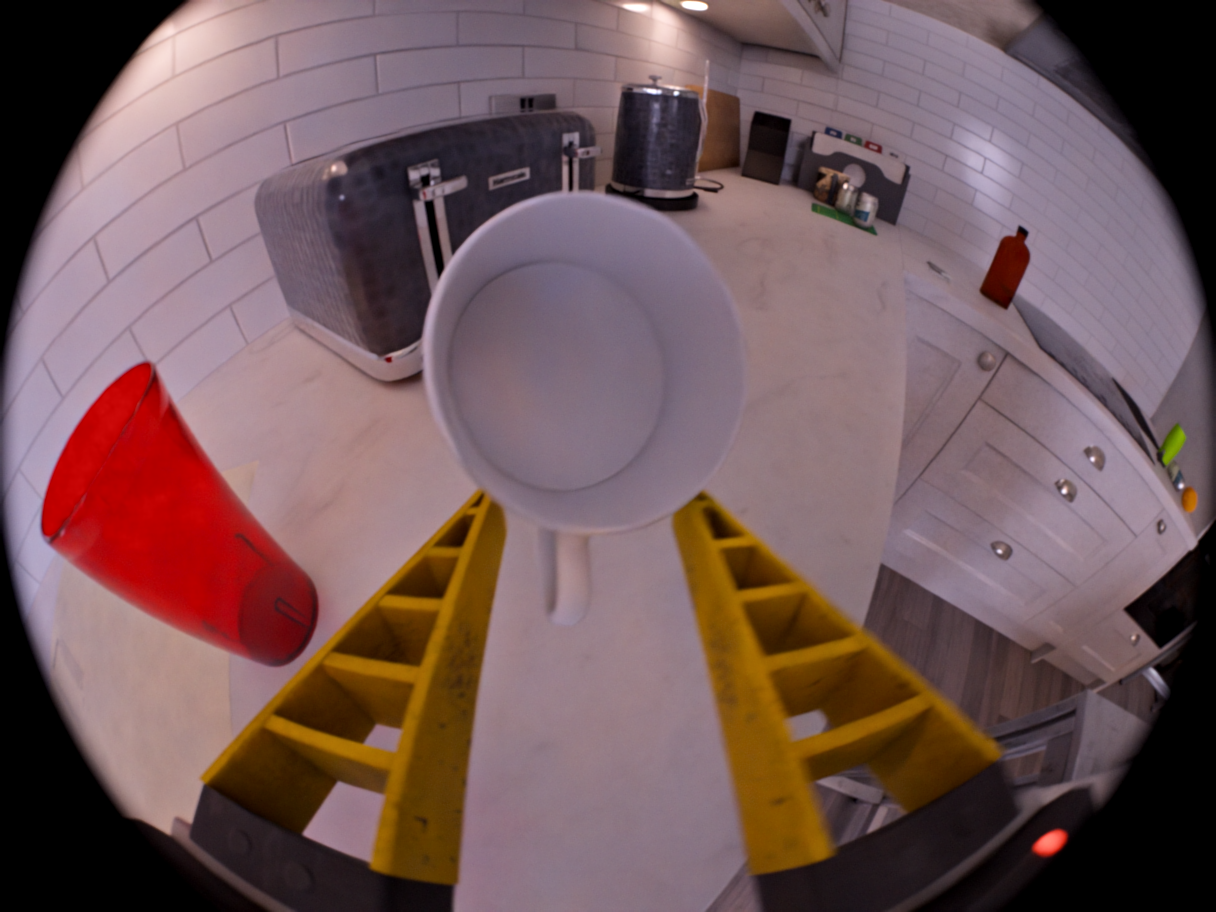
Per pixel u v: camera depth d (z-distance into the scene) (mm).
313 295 268
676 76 719
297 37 168
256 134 219
